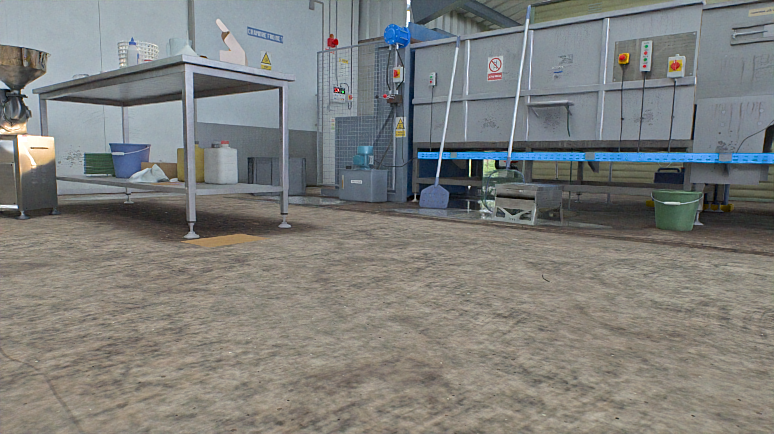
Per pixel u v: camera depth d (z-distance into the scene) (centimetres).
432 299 148.8
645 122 366.1
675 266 204.9
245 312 132.8
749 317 136.9
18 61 306.3
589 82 388.8
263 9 676.4
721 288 169.1
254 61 672.8
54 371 94.4
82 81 313.2
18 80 315.1
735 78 330.0
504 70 432.7
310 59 748.4
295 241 249.3
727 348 113.1
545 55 409.0
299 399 85.2
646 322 130.8
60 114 511.6
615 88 374.5
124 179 342.7
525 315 134.9
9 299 140.6
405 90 489.0
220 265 190.3
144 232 269.5
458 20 916.6
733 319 134.8
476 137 455.2
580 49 391.1
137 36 563.4
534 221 333.5
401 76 480.9
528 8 410.6
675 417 81.5
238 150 665.6
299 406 82.8
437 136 481.9
